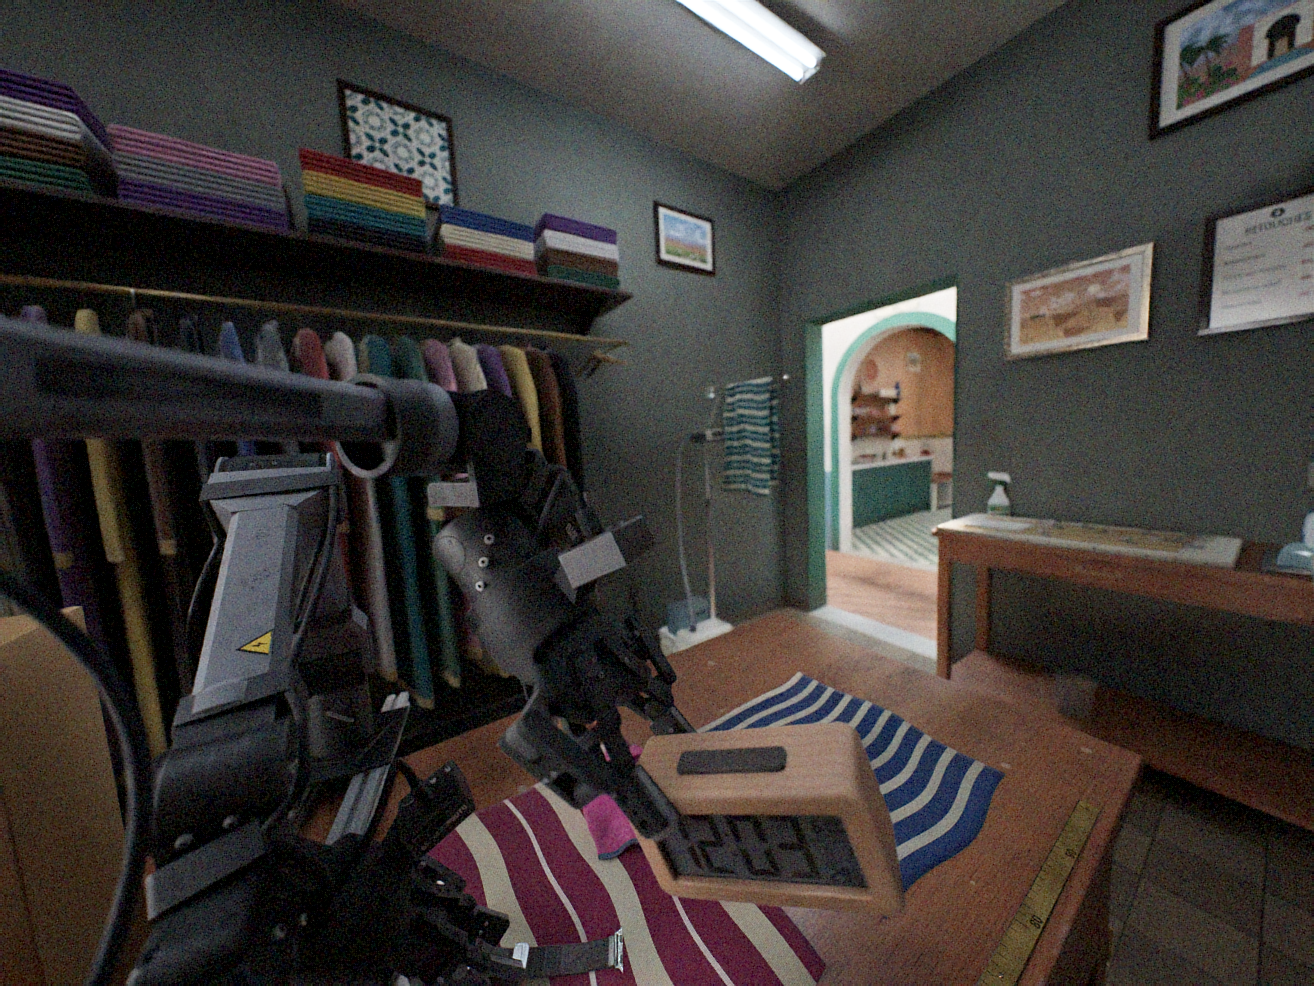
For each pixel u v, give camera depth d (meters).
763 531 3.107
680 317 2.595
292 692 0.263
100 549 1.367
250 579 0.312
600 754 0.252
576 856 0.441
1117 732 1.550
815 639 0.885
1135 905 1.141
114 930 0.140
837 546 4.708
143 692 1.087
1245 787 1.296
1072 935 0.365
